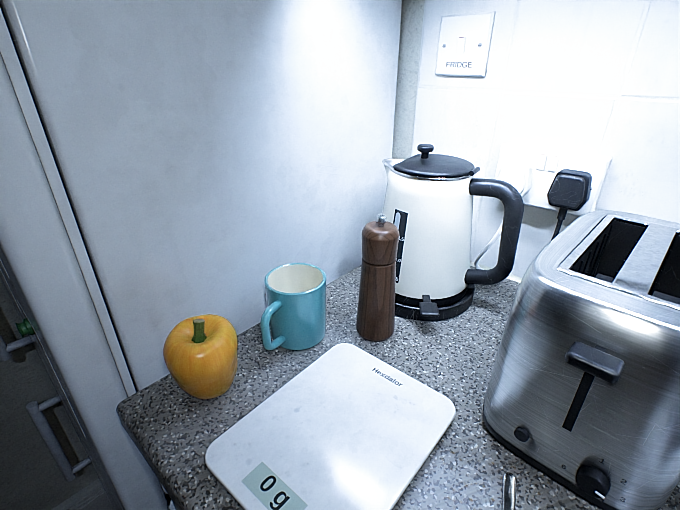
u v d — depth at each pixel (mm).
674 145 472
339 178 637
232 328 432
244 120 470
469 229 552
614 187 529
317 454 359
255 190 516
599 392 293
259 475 341
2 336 837
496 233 623
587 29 490
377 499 322
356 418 395
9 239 336
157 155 406
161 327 475
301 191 581
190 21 388
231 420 414
